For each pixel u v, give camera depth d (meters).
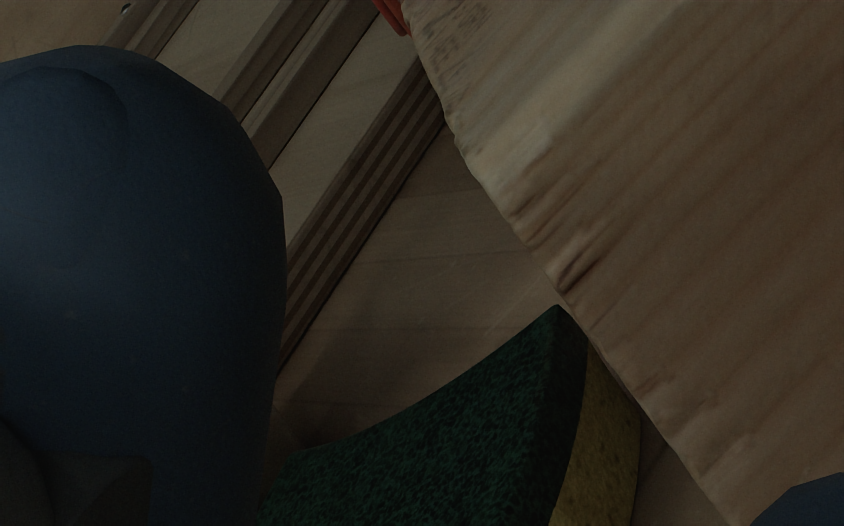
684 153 0.256
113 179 0.106
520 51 0.263
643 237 0.259
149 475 0.110
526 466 0.337
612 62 0.249
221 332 0.110
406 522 0.353
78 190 0.105
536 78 0.254
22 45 0.943
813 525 0.156
